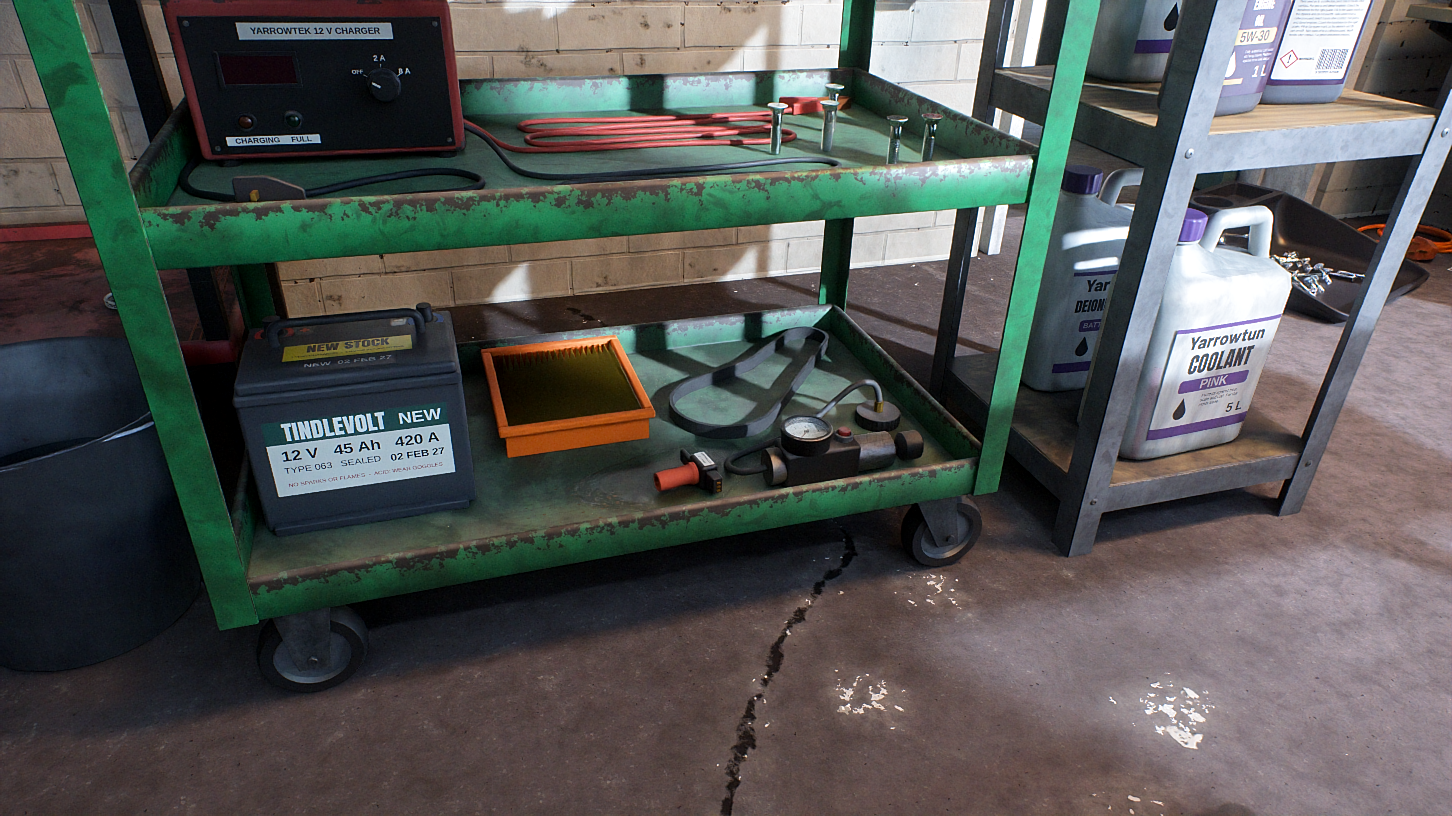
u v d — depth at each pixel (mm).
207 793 868
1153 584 1156
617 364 1268
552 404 1180
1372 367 1688
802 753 920
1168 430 1188
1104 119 1035
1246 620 1106
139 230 688
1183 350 1128
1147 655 1051
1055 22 3651
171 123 901
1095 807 879
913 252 2071
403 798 866
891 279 1994
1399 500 1330
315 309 1733
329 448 956
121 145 1521
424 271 1760
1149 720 971
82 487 892
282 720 941
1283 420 1516
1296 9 1015
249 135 909
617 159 999
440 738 925
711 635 1056
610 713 956
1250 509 1300
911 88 1885
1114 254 1264
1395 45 2204
